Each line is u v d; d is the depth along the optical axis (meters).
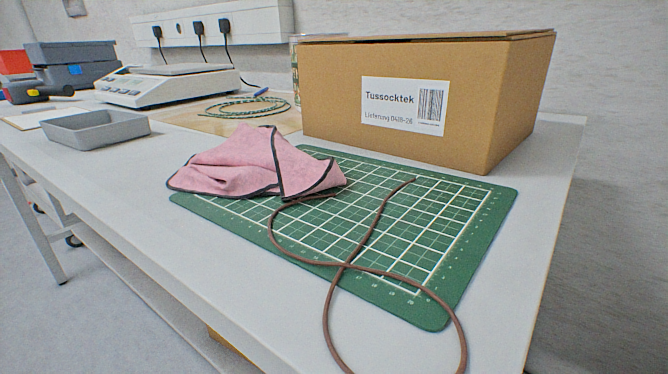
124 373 1.086
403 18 0.805
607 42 0.596
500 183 0.348
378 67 0.405
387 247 0.248
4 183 1.258
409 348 0.171
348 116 0.466
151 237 0.279
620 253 0.706
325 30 0.956
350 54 0.427
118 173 0.421
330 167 0.329
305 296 0.209
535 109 0.473
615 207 0.681
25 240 1.865
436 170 0.387
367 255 0.240
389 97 0.410
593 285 0.764
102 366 1.113
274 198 0.331
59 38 2.358
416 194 0.326
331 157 0.352
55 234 1.434
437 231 0.265
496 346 0.170
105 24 1.821
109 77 1.162
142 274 1.162
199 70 0.889
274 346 0.176
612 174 0.664
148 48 1.627
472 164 0.369
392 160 0.423
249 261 0.244
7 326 1.291
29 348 1.192
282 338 0.180
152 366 1.105
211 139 0.548
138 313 1.325
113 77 1.144
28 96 0.971
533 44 0.366
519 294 0.203
